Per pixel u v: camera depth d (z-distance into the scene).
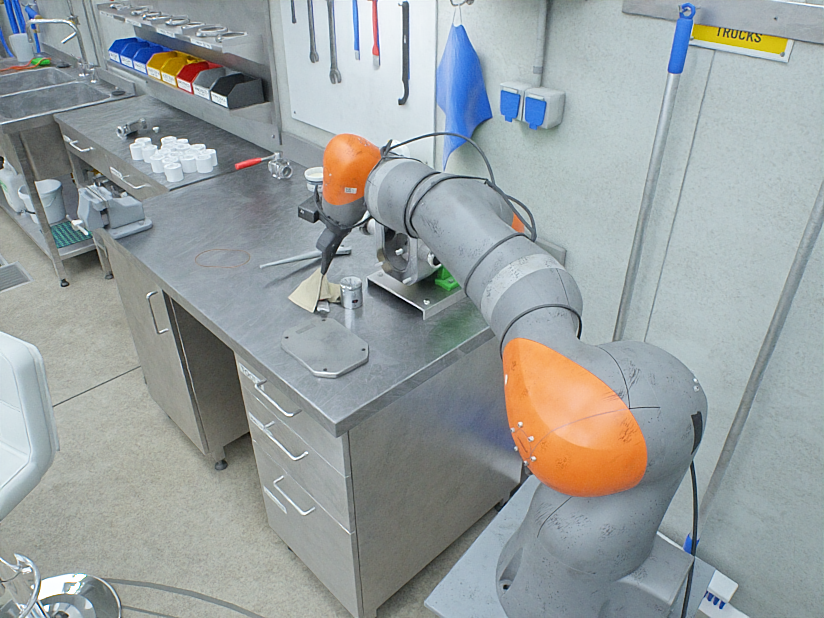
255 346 1.482
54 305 3.208
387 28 1.824
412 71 1.819
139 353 2.336
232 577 1.964
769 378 1.404
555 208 1.655
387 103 1.949
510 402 0.761
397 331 1.536
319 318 1.554
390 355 1.458
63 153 3.117
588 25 1.392
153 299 1.935
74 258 3.608
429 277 1.687
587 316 1.718
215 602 1.893
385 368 1.420
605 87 1.421
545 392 0.715
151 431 2.482
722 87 1.240
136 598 1.899
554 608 0.858
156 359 2.188
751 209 1.291
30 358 1.339
